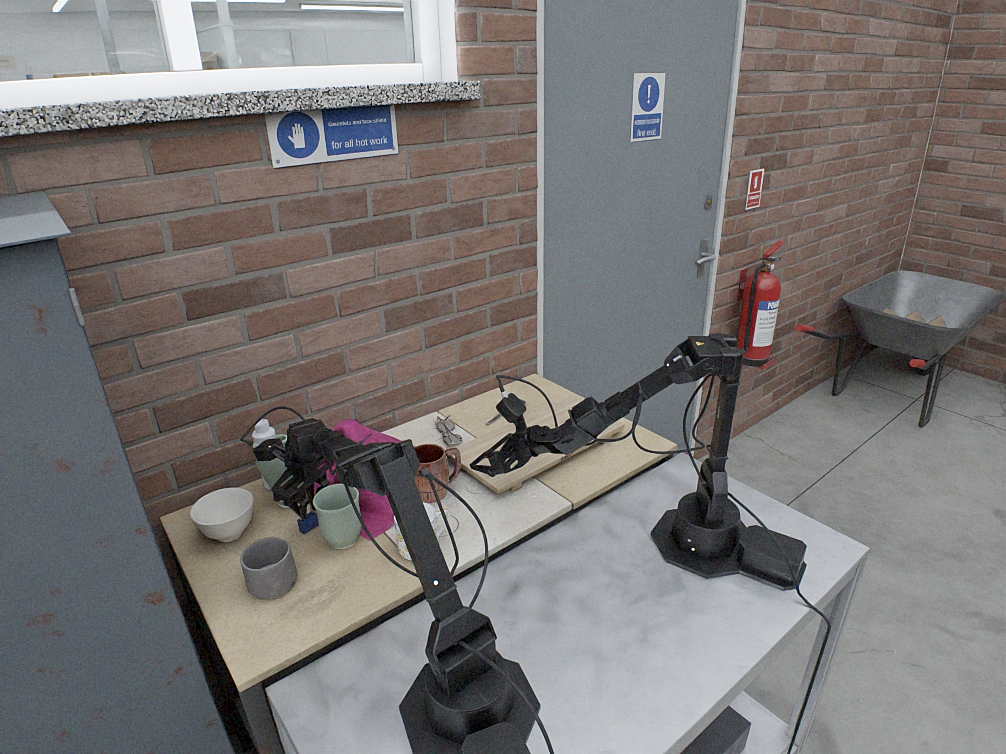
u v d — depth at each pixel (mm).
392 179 1470
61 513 843
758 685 1822
